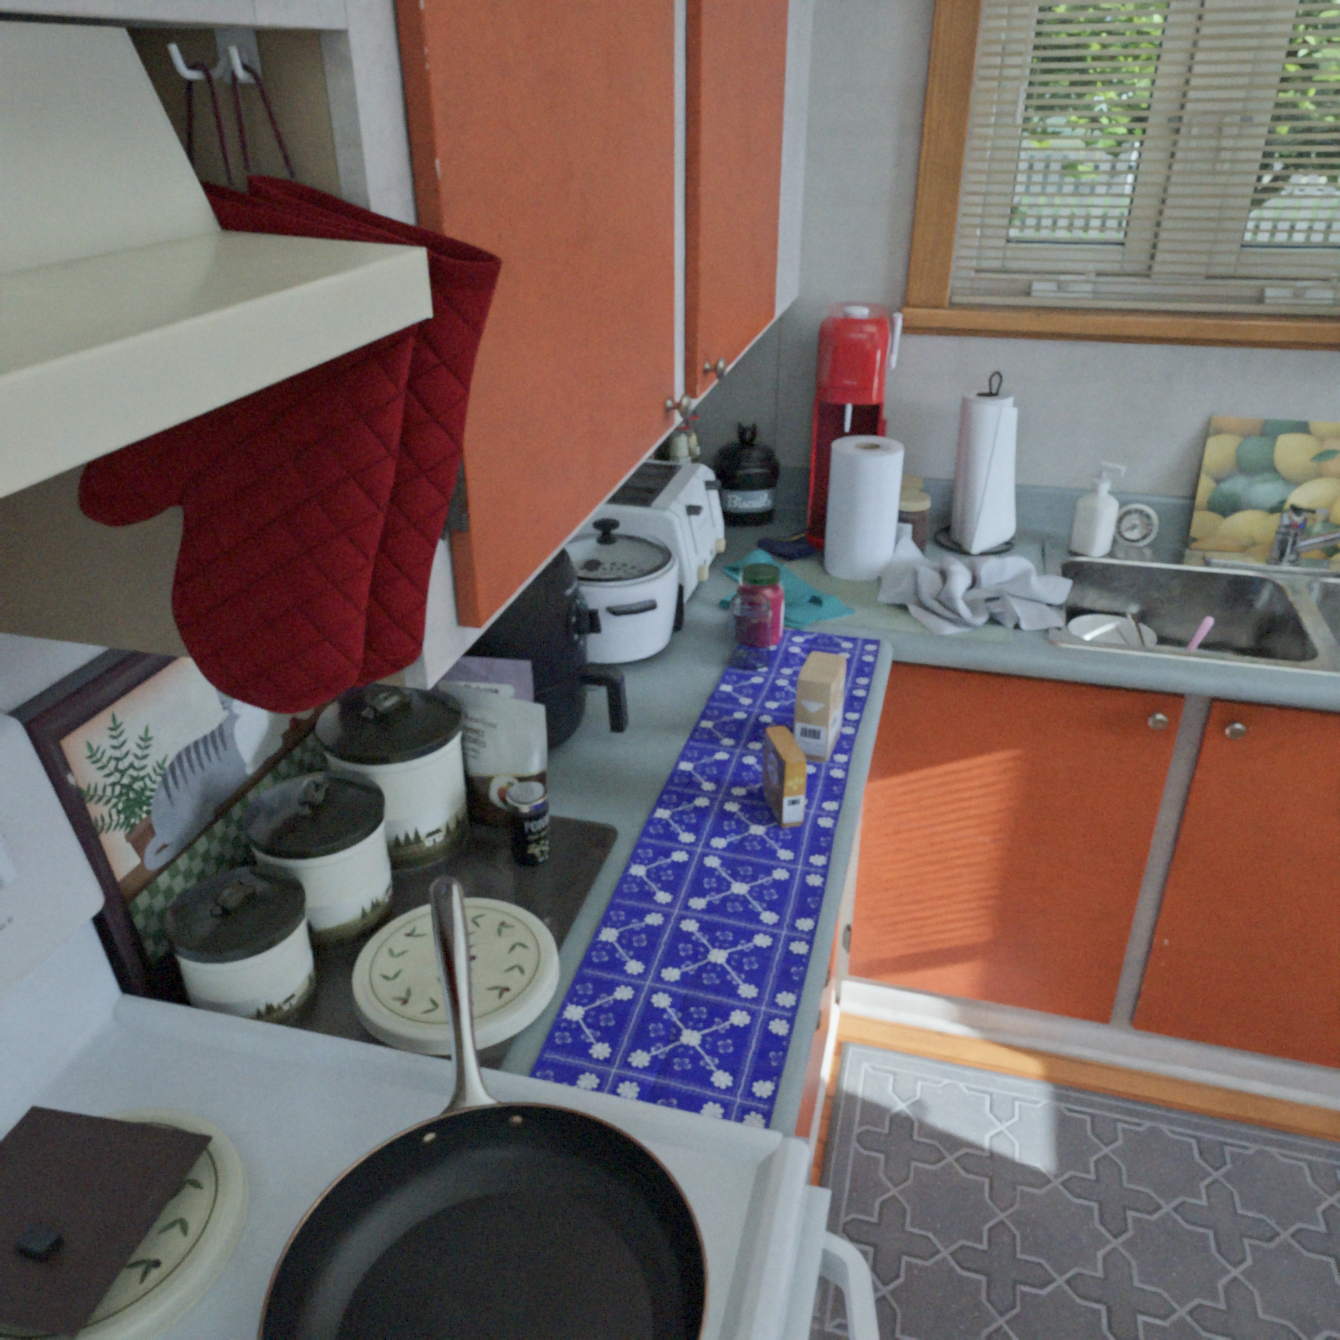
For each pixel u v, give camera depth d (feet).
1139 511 7.248
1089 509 6.933
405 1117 3.068
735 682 5.645
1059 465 7.333
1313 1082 6.798
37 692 3.291
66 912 3.118
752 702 5.440
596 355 3.393
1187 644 7.091
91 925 3.319
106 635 2.879
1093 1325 5.623
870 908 7.032
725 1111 3.338
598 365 3.422
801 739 4.960
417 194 2.349
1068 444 7.260
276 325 1.644
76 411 1.302
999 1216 6.130
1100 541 6.984
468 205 2.462
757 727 5.257
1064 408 7.169
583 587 5.487
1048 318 6.850
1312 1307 5.721
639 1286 2.580
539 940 3.853
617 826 4.586
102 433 1.344
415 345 2.217
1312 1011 6.549
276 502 2.266
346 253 1.962
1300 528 6.715
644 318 3.827
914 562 6.942
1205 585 6.924
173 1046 3.296
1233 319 6.628
